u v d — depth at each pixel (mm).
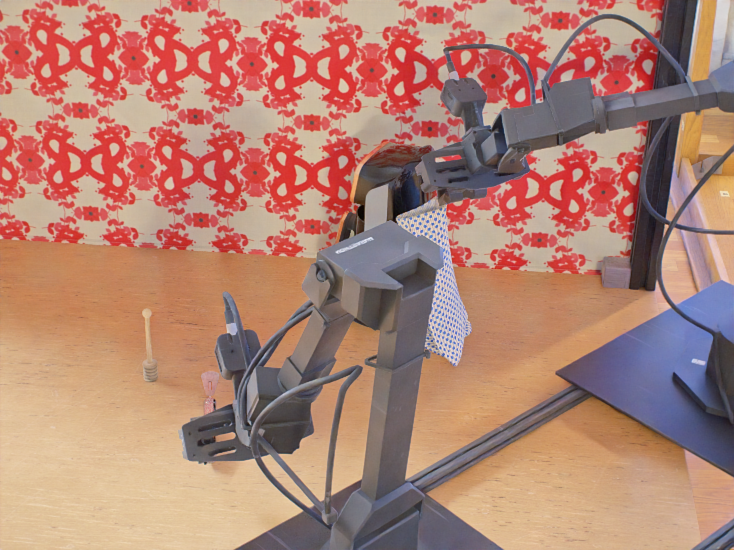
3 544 1514
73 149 2039
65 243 2124
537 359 1858
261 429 1359
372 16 1886
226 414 1482
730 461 1624
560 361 1855
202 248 2107
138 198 2072
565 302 1992
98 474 1625
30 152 2049
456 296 1836
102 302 1971
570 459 1665
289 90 1956
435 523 1517
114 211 2088
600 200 1998
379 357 1174
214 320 1933
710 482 2798
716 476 2816
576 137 1592
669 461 1665
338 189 2031
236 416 1441
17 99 2005
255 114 1980
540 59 1895
